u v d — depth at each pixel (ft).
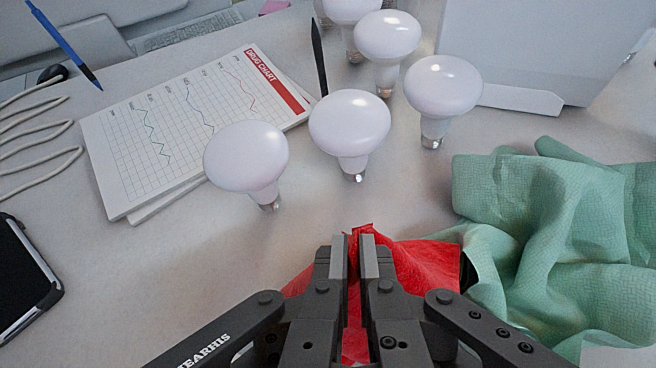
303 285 0.776
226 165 0.980
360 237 0.507
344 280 0.414
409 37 1.256
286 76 1.684
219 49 1.878
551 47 1.221
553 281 0.989
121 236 1.288
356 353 0.888
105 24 1.927
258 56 1.755
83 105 1.710
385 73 1.418
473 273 1.115
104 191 1.359
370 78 1.660
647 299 0.827
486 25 1.225
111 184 1.376
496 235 0.927
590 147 1.347
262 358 0.373
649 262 1.053
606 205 0.912
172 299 1.143
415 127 1.470
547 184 0.940
